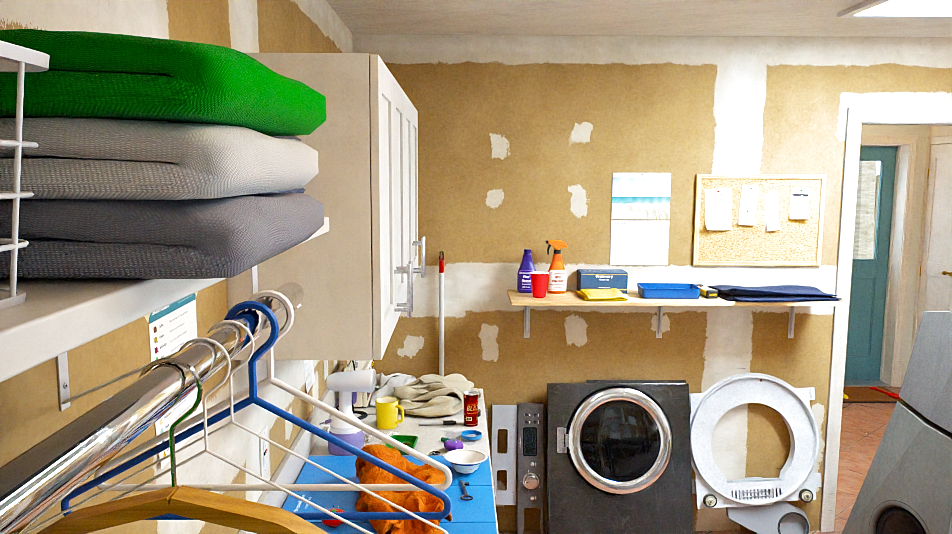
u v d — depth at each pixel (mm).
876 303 6555
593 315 3710
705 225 3649
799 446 3711
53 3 931
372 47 3535
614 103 3581
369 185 1602
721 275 3692
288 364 2220
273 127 509
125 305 382
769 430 3794
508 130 3591
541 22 3242
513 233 3654
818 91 3585
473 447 2518
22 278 408
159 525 1264
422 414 2808
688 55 3557
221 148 389
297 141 600
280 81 480
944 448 3054
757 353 3743
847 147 3602
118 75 374
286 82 494
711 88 3577
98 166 386
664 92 3577
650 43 3548
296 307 933
